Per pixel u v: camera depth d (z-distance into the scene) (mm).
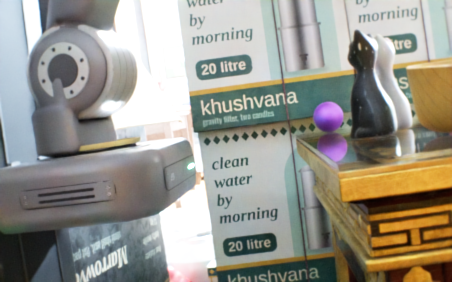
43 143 732
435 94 516
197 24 1013
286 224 1062
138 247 1727
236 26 1010
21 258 751
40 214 686
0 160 731
